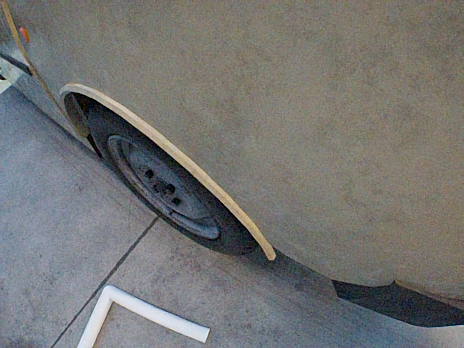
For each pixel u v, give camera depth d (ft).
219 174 0.824
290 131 0.491
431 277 0.557
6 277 2.136
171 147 0.858
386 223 0.490
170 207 2.132
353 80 0.341
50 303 2.046
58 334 1.870
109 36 0.615
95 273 2.285
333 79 0.361
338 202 0.545
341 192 0.513
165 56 0.550
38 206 2.712
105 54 0.684
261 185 0.709
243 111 0.540
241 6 0.356
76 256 2.376
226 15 0.385
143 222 2.641
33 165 3.102
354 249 0.667
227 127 0.602
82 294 2.144
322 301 2.146
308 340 1.935
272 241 1.055
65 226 2.574
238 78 0.484
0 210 2.647
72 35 0.718
